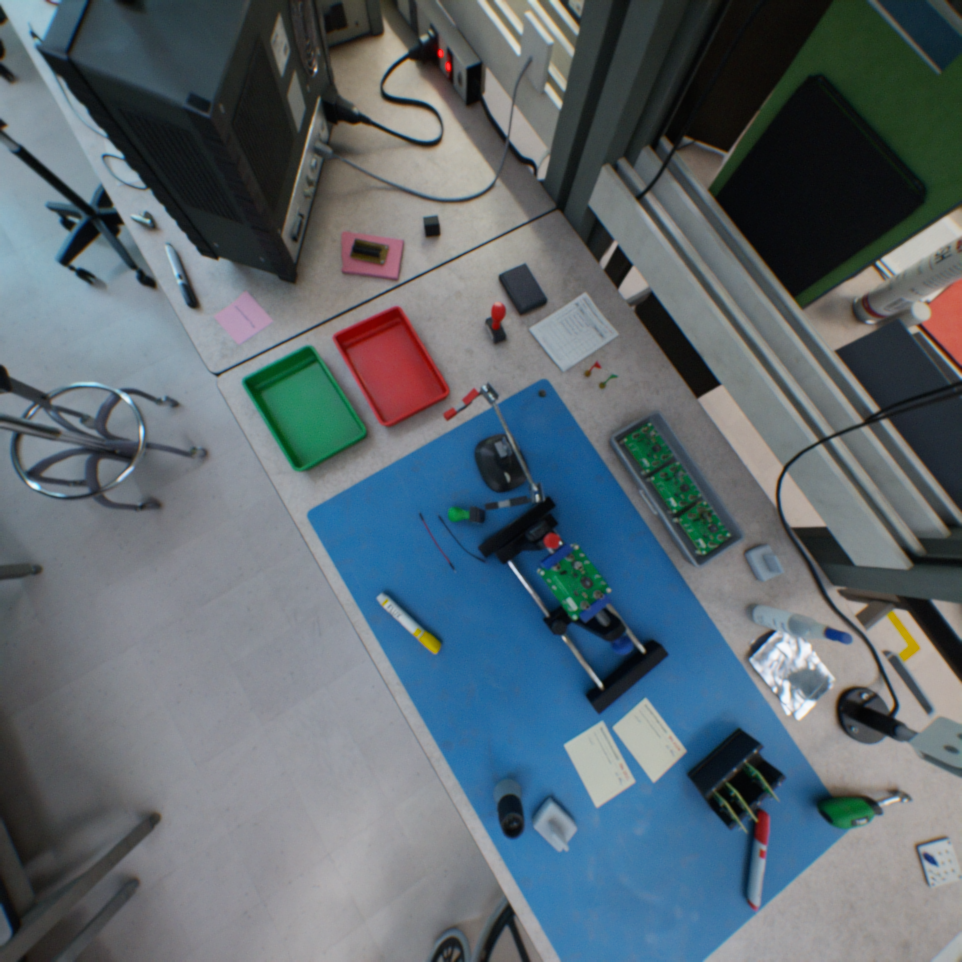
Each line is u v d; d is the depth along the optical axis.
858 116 0.335
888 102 0.317
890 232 0.363
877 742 0.421
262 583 1.177
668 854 0.393
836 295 0.525
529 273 0.486
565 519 0.445
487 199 0.513
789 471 0.426
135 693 1.104
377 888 1.063
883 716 0.405
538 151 1.515
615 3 0.327
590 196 0.463
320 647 1.157
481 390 0.350
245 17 0.299
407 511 0.434
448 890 1.074
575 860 0.387
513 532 0.412
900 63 0.300
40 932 0.752
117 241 1.213
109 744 1.078
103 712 1.090
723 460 0.473
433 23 0.503
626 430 0.458
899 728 0.389
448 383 0.465
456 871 1.083
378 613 0.414
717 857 0.396
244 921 1.030
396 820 1.094
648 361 0.488
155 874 1.035
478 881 1.082
